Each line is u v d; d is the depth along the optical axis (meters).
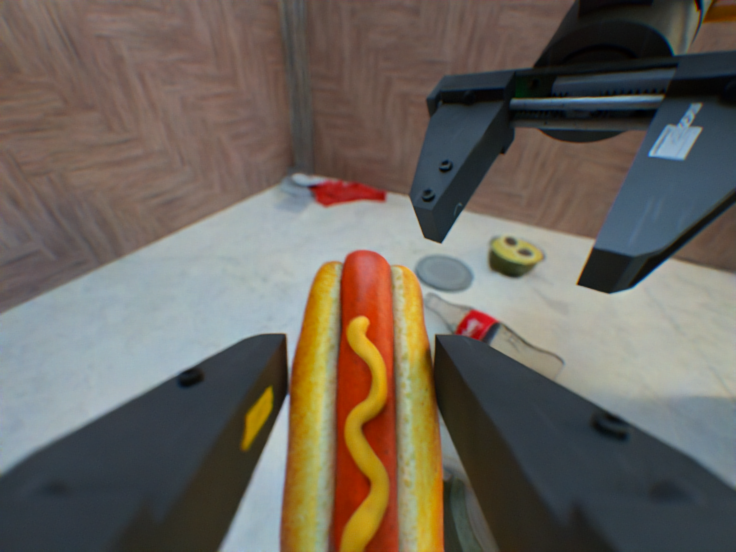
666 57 0.110
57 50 0.354
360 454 0.082
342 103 0.700
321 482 0.084
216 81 0.542
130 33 0.410
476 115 0.139
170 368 0.329
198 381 0.076
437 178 0.128
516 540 0.052
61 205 0.402
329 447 0.088
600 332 0.399
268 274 0.473
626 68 0.116
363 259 0.102
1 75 0.323
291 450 0.095
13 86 0.333
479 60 0.536
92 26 0.374
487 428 0.064
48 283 0.417
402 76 0.609
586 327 0.406
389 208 0.695
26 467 0.050
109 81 0.406
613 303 0.449
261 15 0.582
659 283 0.496
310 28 0.642
